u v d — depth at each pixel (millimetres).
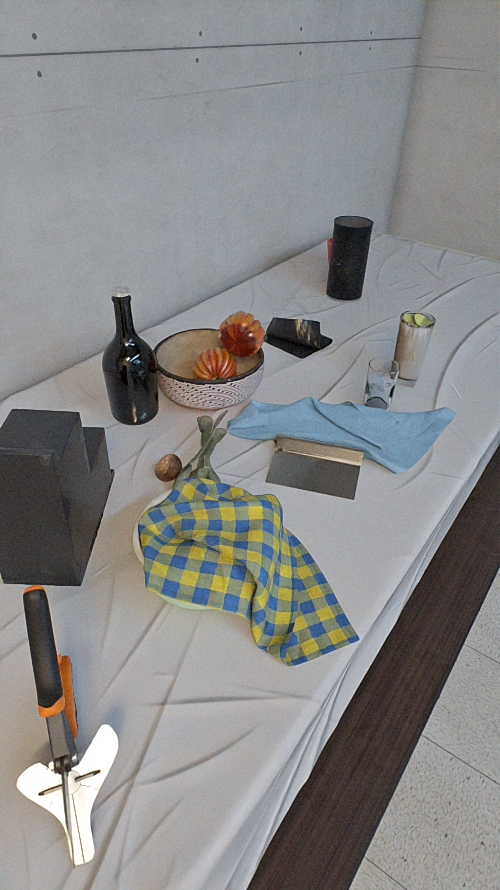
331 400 1140
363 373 1229
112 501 893
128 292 928
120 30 1007
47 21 897
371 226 1420
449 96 1976
